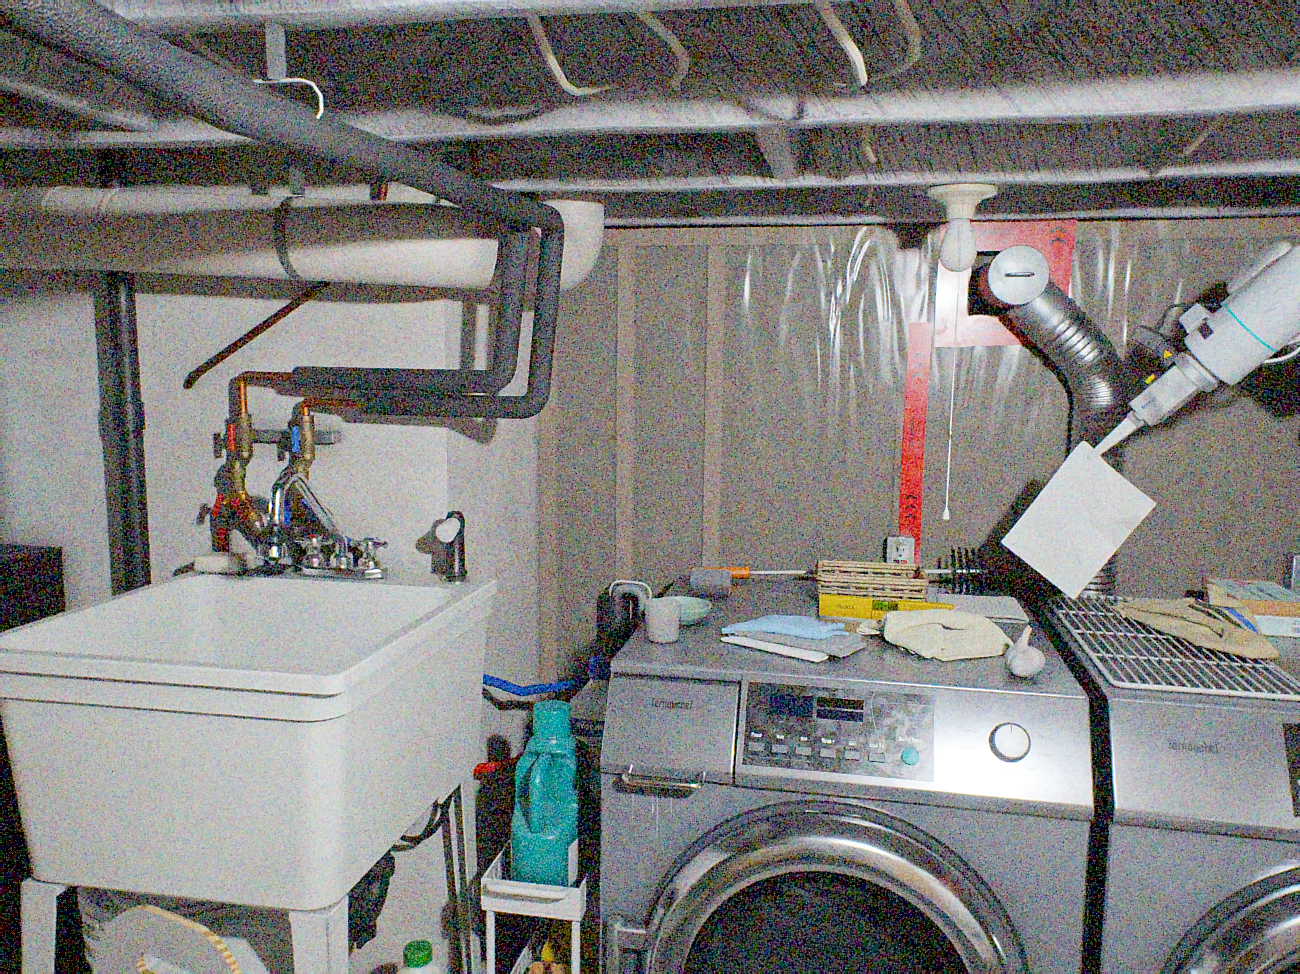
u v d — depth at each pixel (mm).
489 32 1276
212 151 1831
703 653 1611
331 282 1774
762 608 1901
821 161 1655
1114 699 1433
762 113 1224
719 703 1520
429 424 1818
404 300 1798
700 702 1525
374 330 1816
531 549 2323
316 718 1266
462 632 1662
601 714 2016
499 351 1599
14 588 1886
